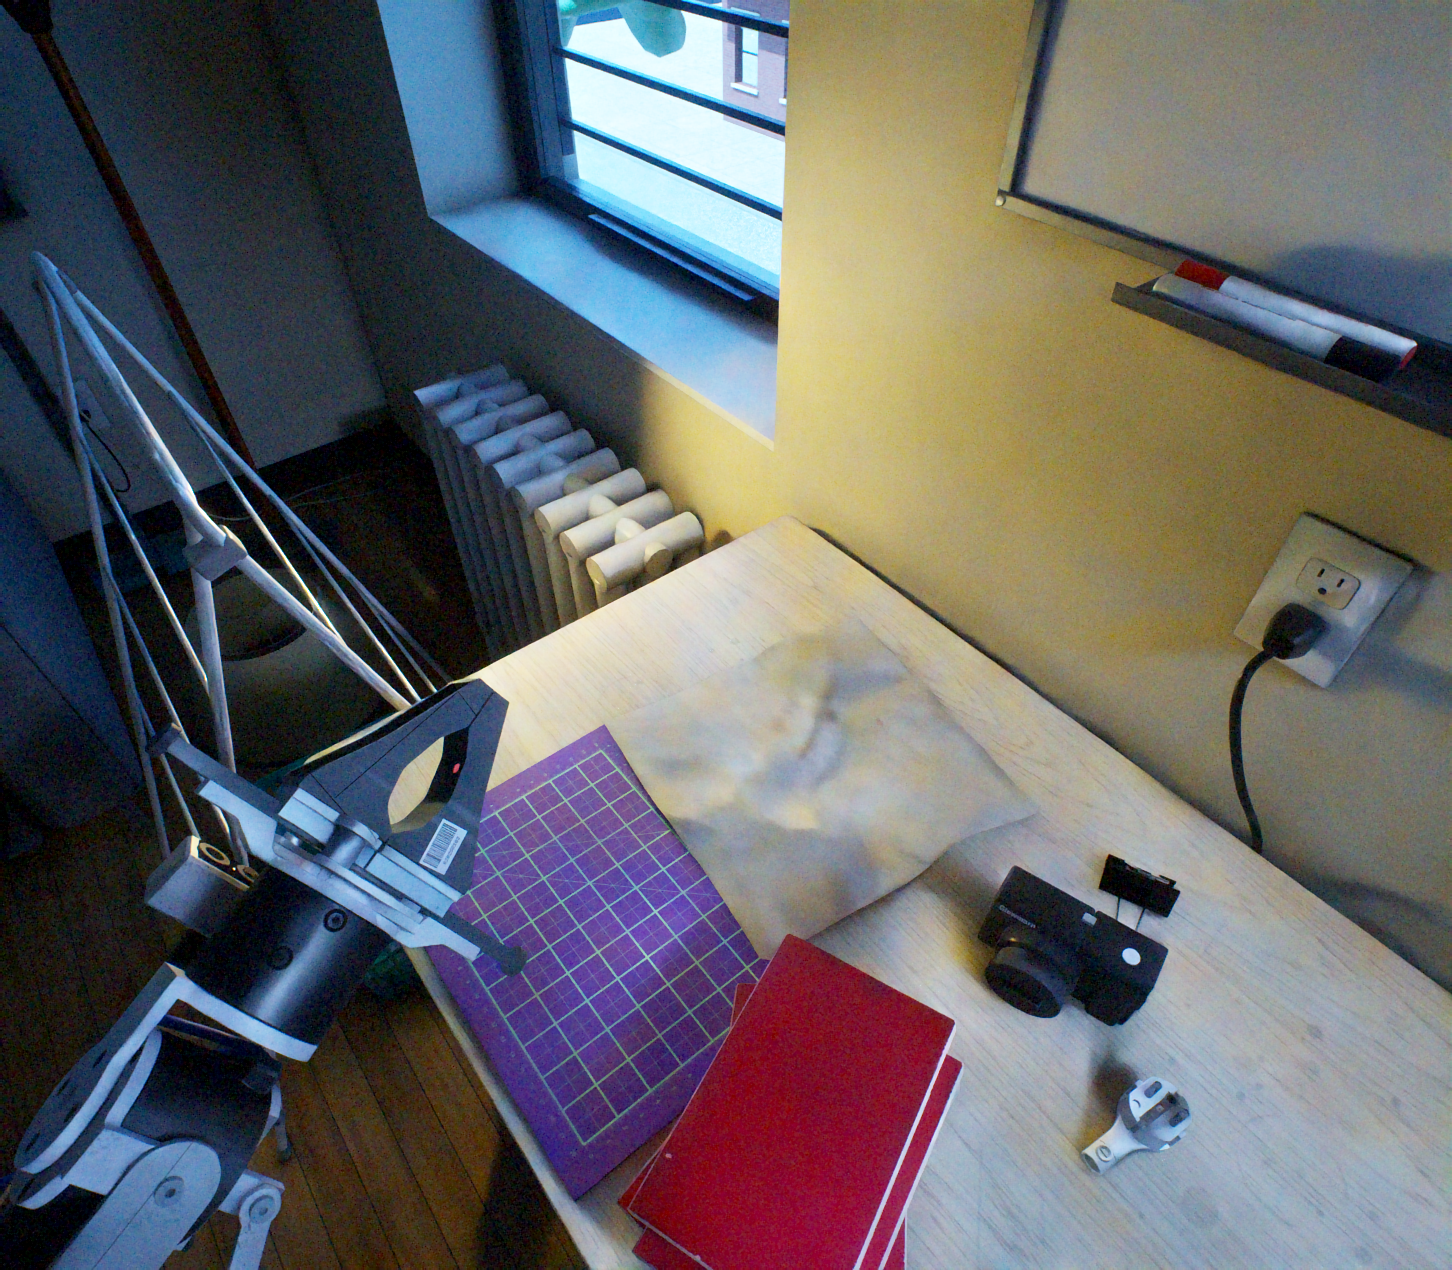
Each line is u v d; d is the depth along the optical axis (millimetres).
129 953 1398
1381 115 443
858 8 657
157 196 1734
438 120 1423
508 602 1560
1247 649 649
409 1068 1277
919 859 688
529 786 743
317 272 2000
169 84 1650
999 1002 618
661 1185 469
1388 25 426
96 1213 267
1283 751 664
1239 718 580
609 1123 560
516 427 1312
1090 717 809
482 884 679
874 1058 514
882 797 722
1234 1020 608
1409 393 450
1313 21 447
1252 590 624
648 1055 590
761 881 673
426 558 2080
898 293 757
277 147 1814
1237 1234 521
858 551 975
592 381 1296
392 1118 1230
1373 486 530
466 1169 1185
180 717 1740
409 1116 1232
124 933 1422
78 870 1502
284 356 2059
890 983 628
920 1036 521
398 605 1967
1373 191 459
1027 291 657
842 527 977
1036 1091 576
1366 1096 574
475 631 1909
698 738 776
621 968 632
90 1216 267
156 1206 276
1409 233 456
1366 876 656
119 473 1975
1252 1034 601
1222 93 492
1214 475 607
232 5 1643
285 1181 1175
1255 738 678
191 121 1701
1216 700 691
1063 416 683
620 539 1149
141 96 1635
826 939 651
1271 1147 553
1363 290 483
